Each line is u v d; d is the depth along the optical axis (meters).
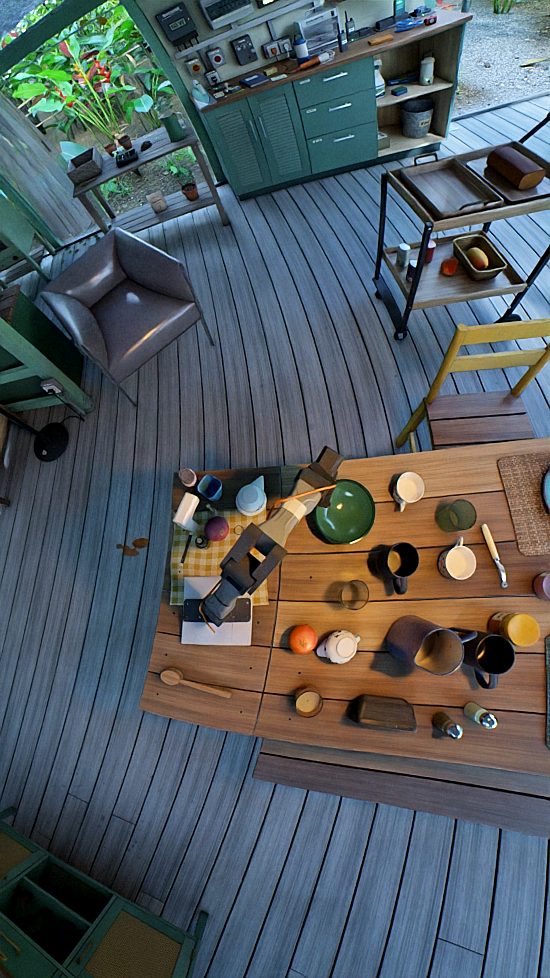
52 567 2.022
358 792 0.335
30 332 2.123
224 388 1.715
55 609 1.871
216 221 2.160
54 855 0.981
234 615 0.714
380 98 0.837
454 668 0.214
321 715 0.434
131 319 1.778
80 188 2.224
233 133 1.544
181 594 0.866
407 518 0.485
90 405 2.345
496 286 0.496
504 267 0.440
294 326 1.502
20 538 2.294
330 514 0.648
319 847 0.400
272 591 0.689
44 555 2.102
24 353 1.878
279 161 1.572
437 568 0.381
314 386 1.331
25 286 3.681
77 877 0.754
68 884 0.742
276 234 1.738
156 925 0.437
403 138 0.953
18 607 2.048
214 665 0.699
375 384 1.080
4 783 1.431
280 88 1.108
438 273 0.713
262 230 1.831
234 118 1.442
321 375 1.316
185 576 0.883
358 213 1.284
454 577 0.323
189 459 1.715
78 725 1.408
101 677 1.485
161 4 1.074
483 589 0.274
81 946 0.389
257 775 0.564
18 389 2.537
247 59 1.178
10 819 1.256
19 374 2.162
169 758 1.033
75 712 1.461
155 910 0.549
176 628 0.827
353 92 0.873
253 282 1.781
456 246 0.608
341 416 1.183
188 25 1.126
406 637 0.336
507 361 0.355
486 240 0.495
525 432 0.345
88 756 1.272
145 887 0.651
